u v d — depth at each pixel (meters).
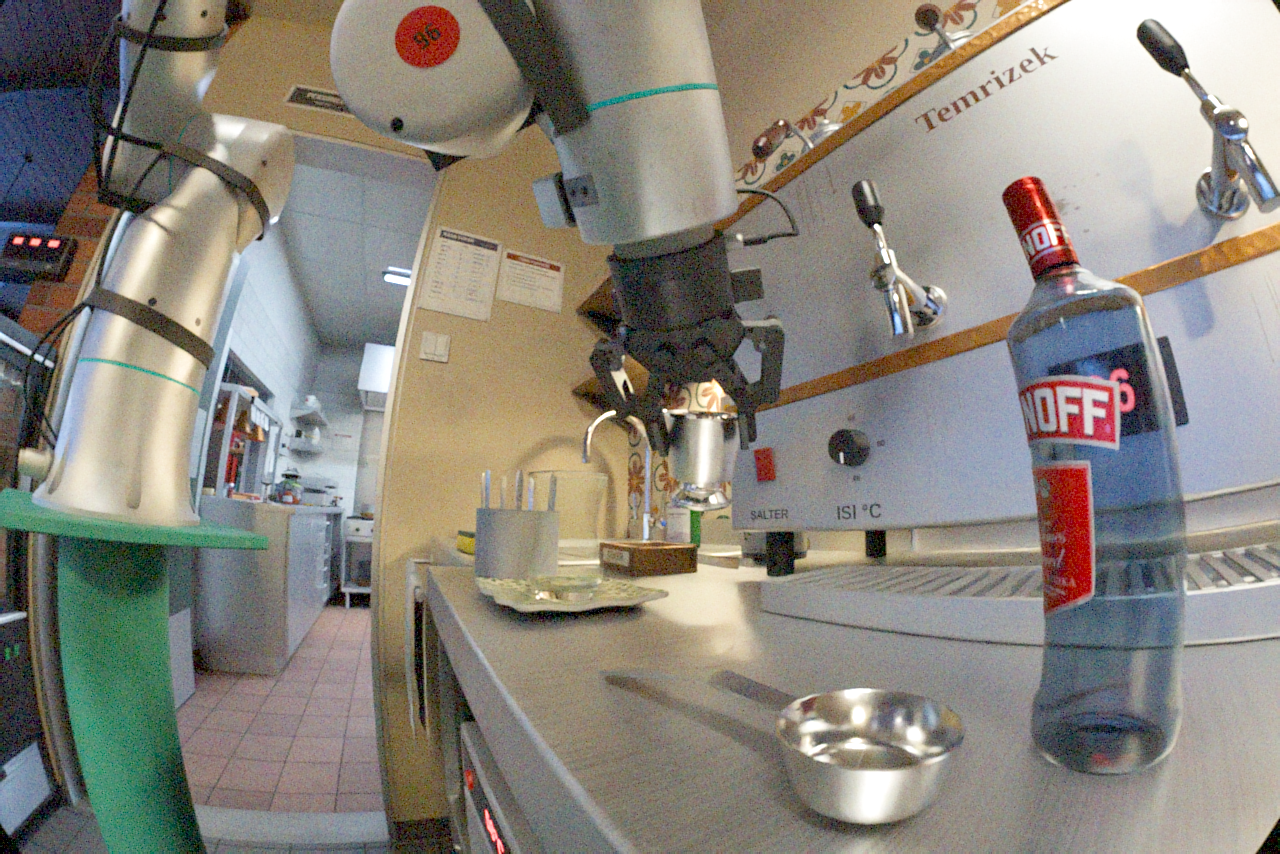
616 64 0.160
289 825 0.665
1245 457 0.099
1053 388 0.074
